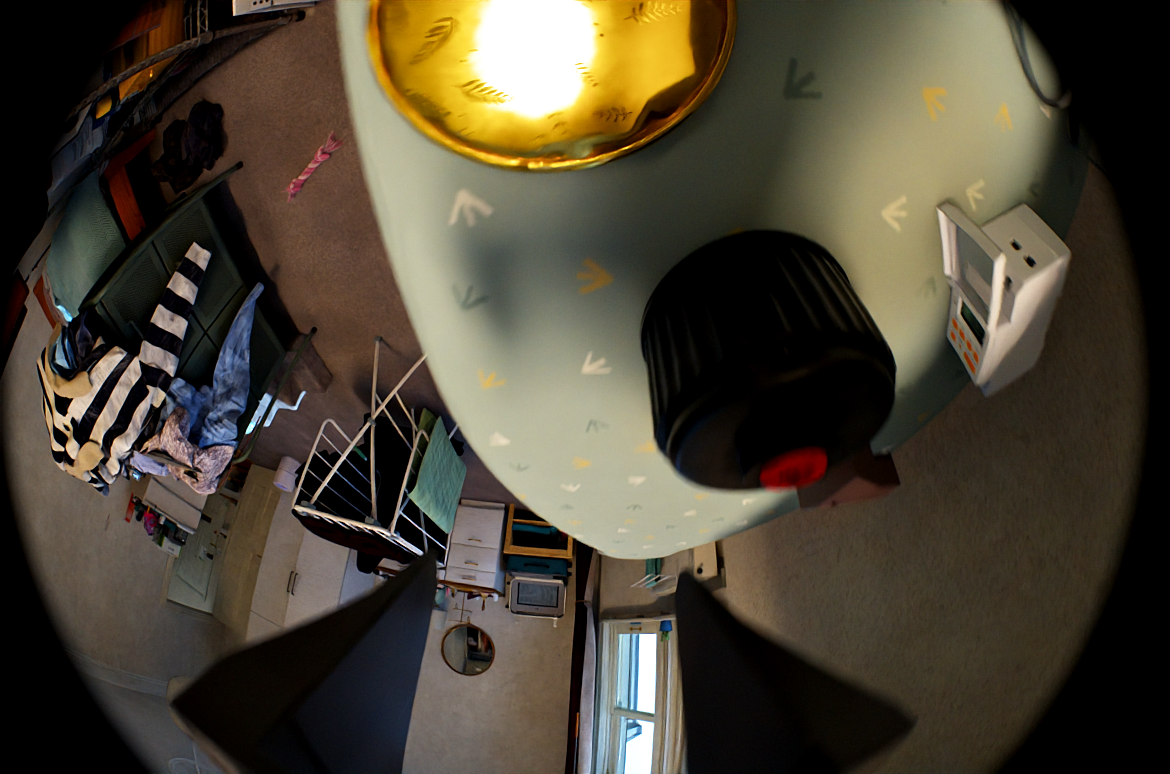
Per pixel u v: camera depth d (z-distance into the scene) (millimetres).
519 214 102
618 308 130
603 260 114
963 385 145
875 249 94
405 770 1604
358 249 1035
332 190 850
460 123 68
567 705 2222
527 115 67
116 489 1056
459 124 68
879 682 167
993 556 105
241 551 2461
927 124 52
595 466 234
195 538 2794
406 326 1325
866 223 88
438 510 1210
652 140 71
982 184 56
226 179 719
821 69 54
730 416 87
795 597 358
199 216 619
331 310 1255
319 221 932
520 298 128
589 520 331
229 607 2034
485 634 2566
